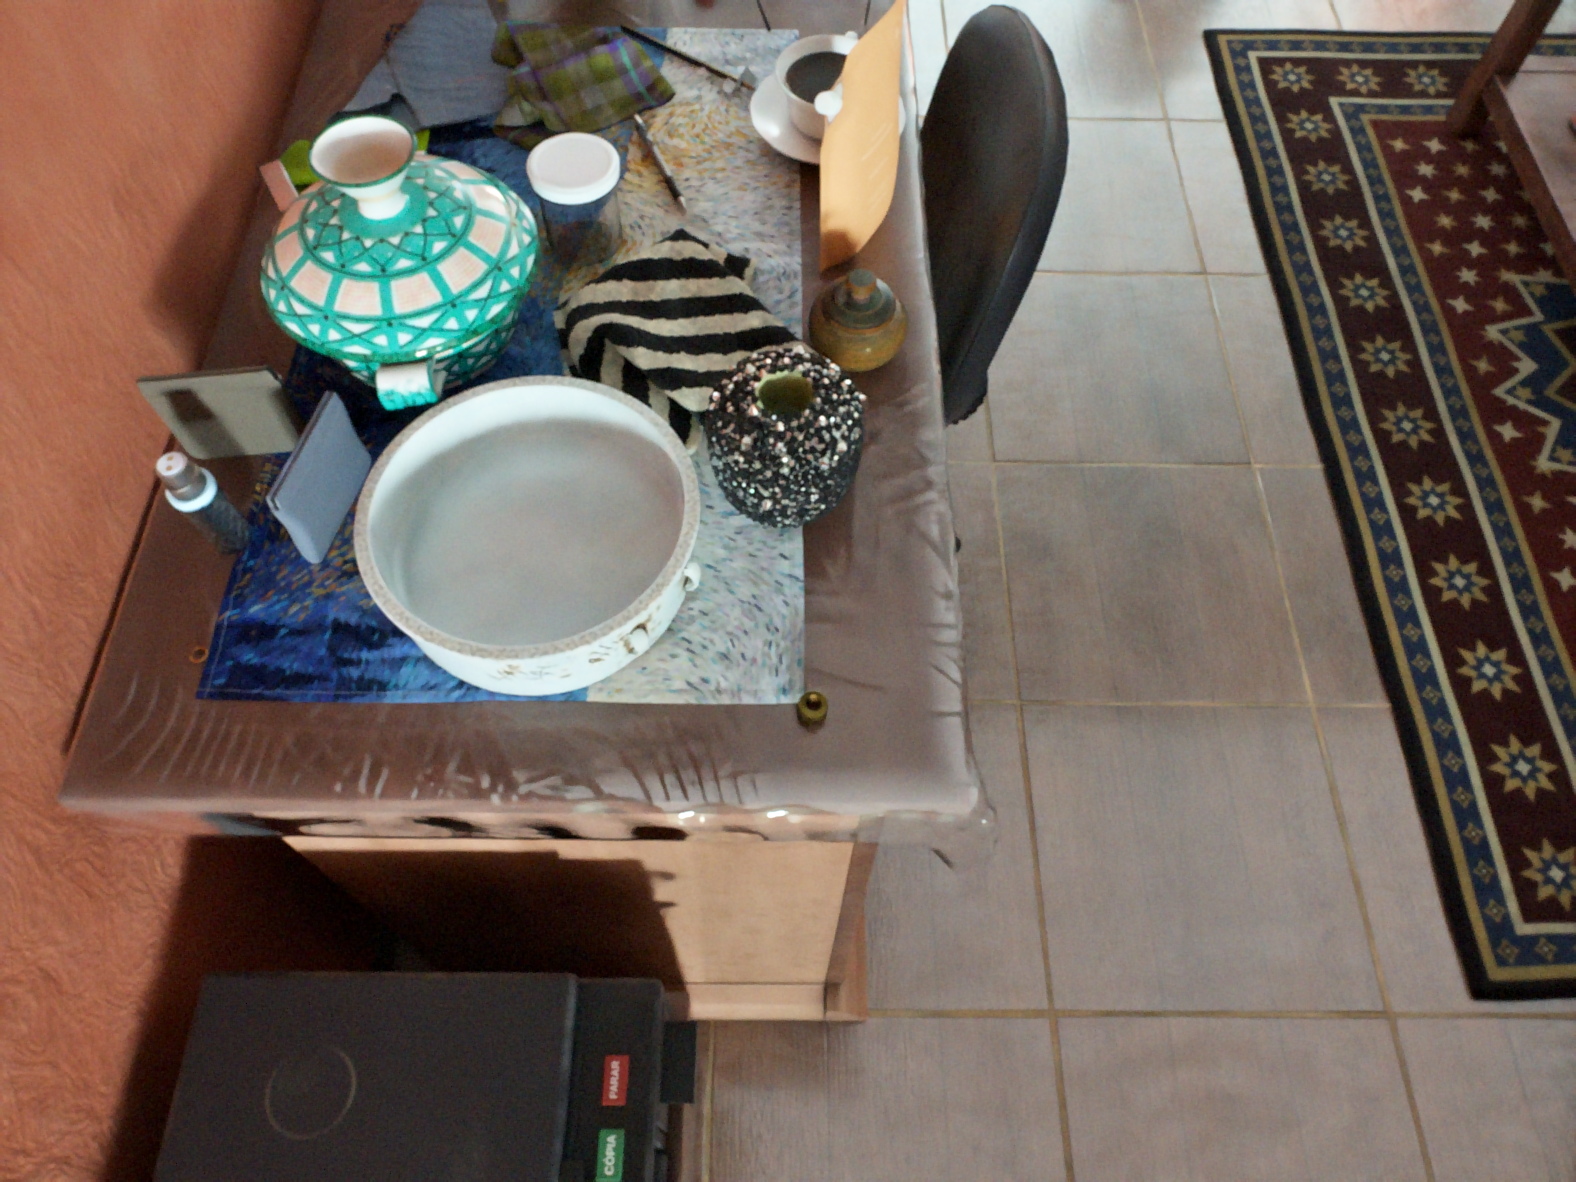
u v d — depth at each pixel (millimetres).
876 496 902
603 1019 876
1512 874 1545
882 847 1558
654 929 1175
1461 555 1802
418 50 1150
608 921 1146
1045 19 2487
